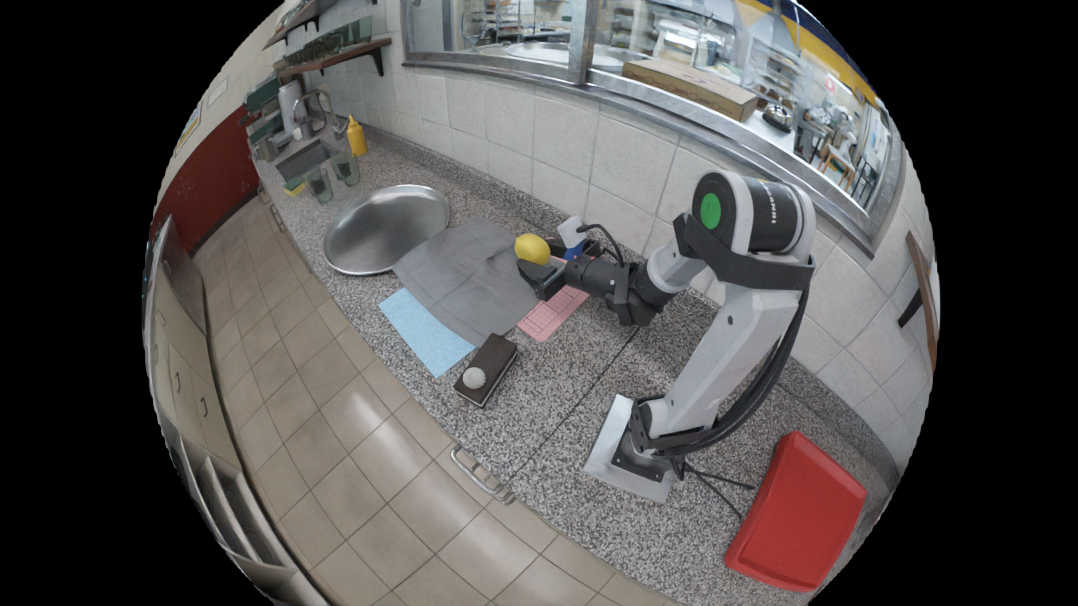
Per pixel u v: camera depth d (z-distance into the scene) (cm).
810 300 44.1
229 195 222.3
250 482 102.9
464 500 118.6
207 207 198.7
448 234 76.8
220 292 175.5
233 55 77.3
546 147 65.0
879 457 37.2
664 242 60.9
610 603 91.9
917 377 24.7
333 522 103.6
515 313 64.6
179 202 147.4
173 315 91.7
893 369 32.4
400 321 62.7
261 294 176.2
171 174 101.5
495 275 70.2
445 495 119.1
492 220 82.2
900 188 19.4
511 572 101.0
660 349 61.5
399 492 117.8
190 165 139.8
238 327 158.9
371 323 62.4
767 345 22.8
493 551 106.2
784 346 21.8
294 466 115.7
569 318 65.1
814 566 27.1
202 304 152.7
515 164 74.6
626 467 46.6
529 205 77.6
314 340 158.7
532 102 59.0
